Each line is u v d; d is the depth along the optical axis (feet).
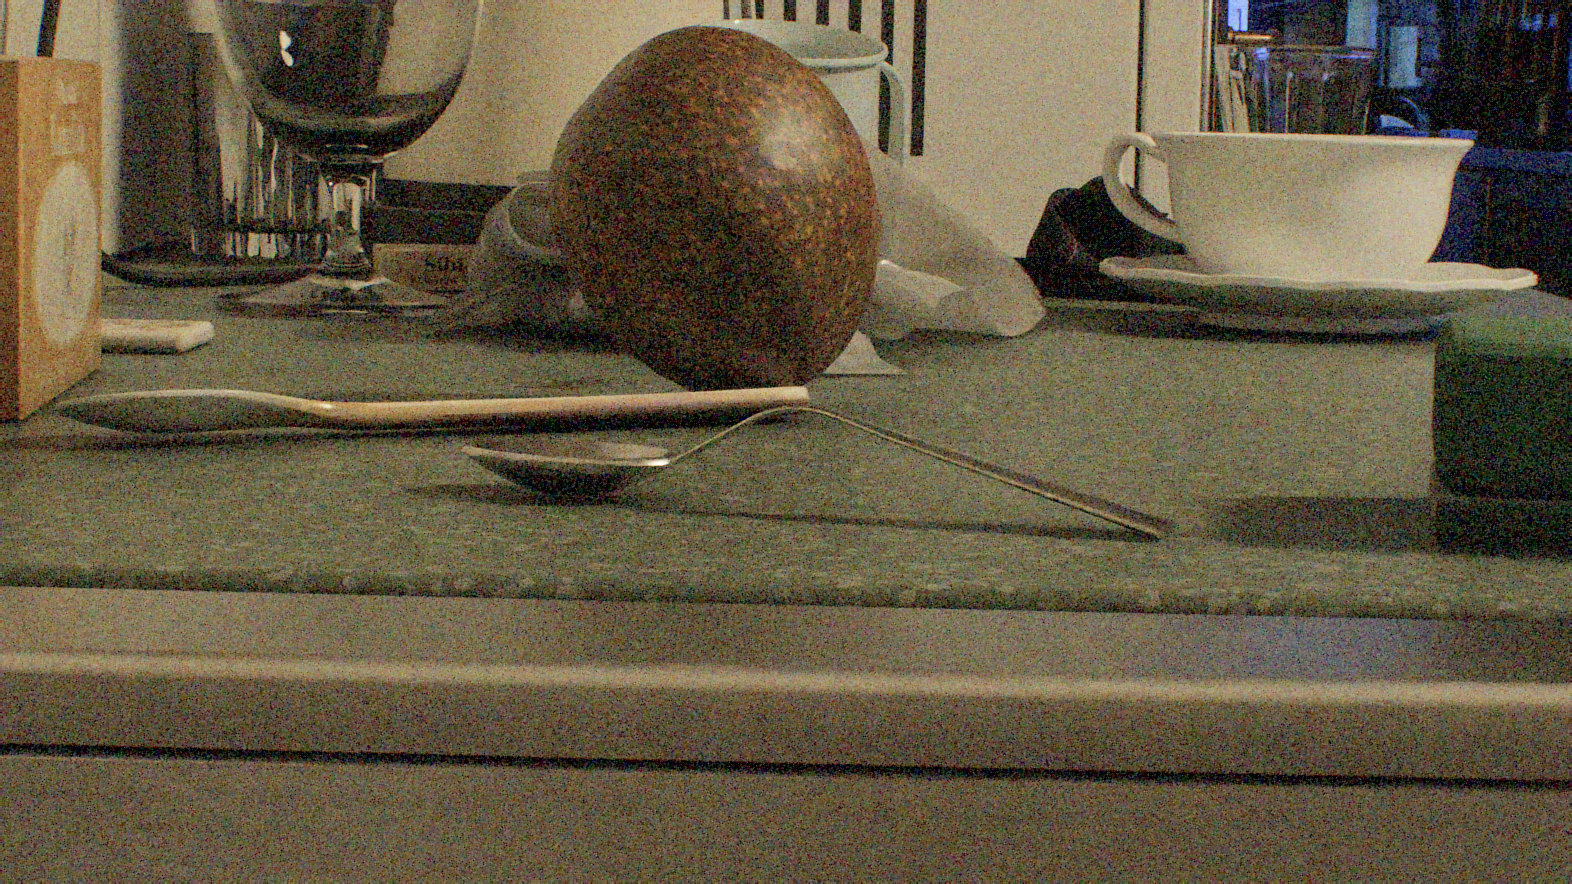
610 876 1.342
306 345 2.950
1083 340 3.213
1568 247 19.192
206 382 2.563
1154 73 5.098
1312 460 2.165
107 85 4.203
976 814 1.338
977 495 1.935
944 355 2.988
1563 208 19.345
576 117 2.287
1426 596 1.572
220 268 4.157
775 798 1.339
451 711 1.338
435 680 1.337
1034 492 1.771
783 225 2.238
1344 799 1.335
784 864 1.341
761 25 3.704
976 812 1.338
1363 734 1.332
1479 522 1.746
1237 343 3.216
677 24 4.042
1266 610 1.564
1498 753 1.332
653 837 1.341
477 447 1.909
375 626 1.419
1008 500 1.914
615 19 4.006
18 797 1.344
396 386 2.563
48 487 1.880
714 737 1.337
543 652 1.363
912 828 1.339
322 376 2.638
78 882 1.346
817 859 1.340
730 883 1.342
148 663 1.340
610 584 1.572
